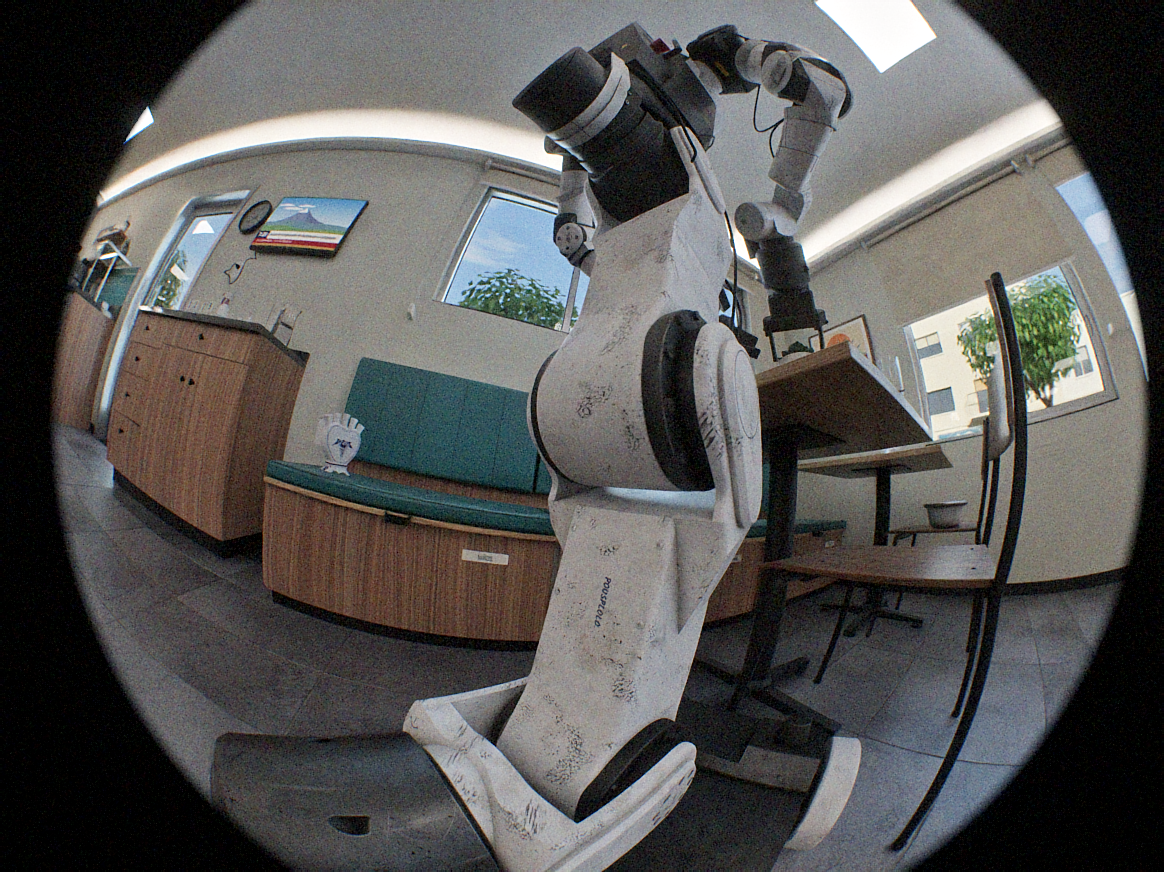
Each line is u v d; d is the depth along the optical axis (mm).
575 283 1805
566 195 628
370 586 622
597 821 76
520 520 810
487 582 759
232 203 796
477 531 760
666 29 707
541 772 136
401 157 1357
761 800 135
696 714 332
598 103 221
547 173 1686
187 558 315
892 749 172
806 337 2230
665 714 194
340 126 1063
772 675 577
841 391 382
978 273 766
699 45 276
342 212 1118
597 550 237
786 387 408
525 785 102
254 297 903
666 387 183
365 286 1209
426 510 715
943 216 914
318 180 1090
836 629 568
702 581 196
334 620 576
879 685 414
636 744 149
